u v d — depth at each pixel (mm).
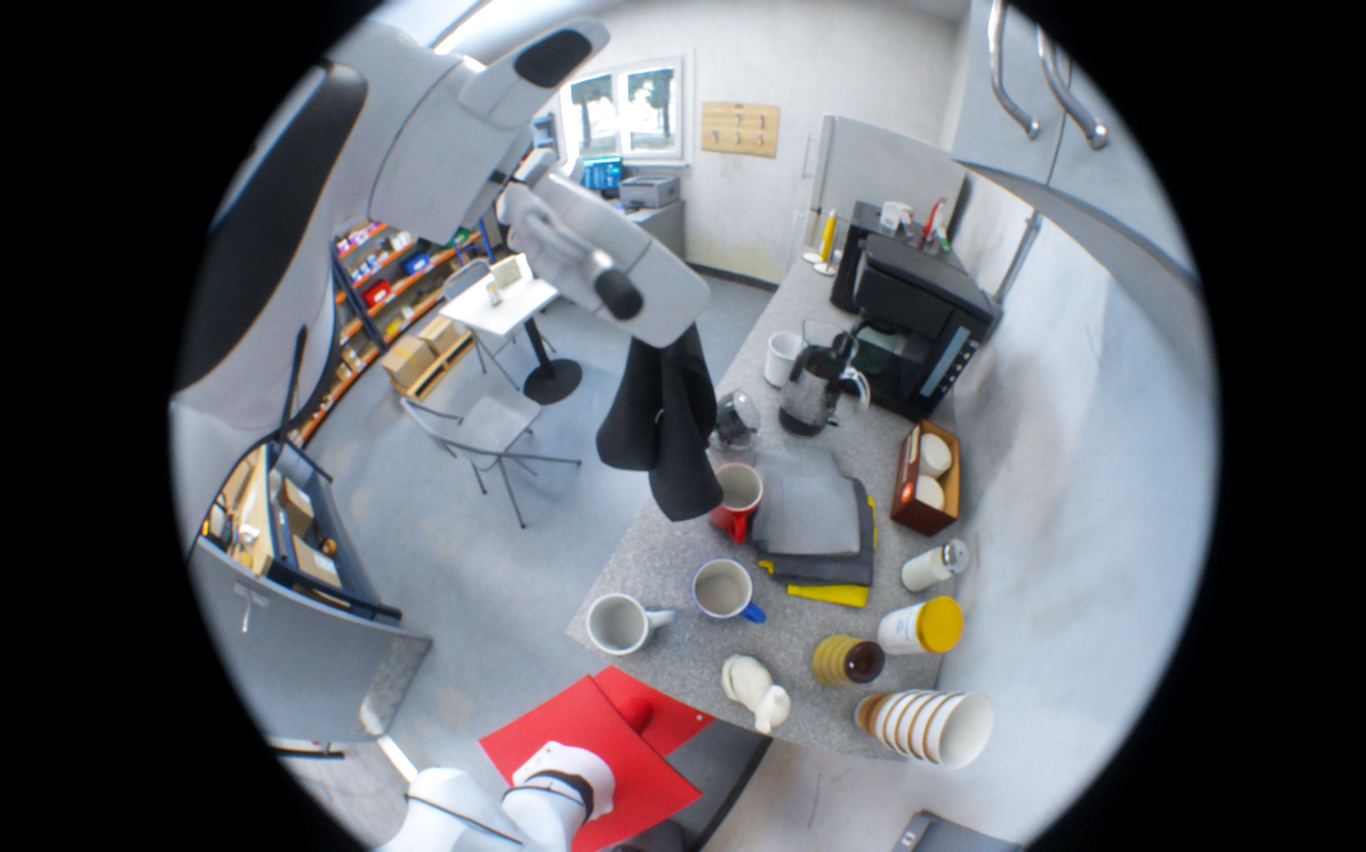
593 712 439
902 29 533
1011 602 283
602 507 1497
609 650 327
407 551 1252
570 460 1547
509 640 1081
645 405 311
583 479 1584
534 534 1396
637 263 102
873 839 161
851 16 614
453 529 1368
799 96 1294
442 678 898
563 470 1611
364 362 2115
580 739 400
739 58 1183
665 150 2009
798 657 394
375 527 1298
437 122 51
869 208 891
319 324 60
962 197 802
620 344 2212
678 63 1311
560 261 92
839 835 222
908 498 474
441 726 740
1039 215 324
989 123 115
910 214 727
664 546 504
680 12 920
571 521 1447
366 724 479
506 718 856
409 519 1366
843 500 491
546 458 1370
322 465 1508
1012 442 428
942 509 475
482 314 1243
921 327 497
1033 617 222
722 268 2721
